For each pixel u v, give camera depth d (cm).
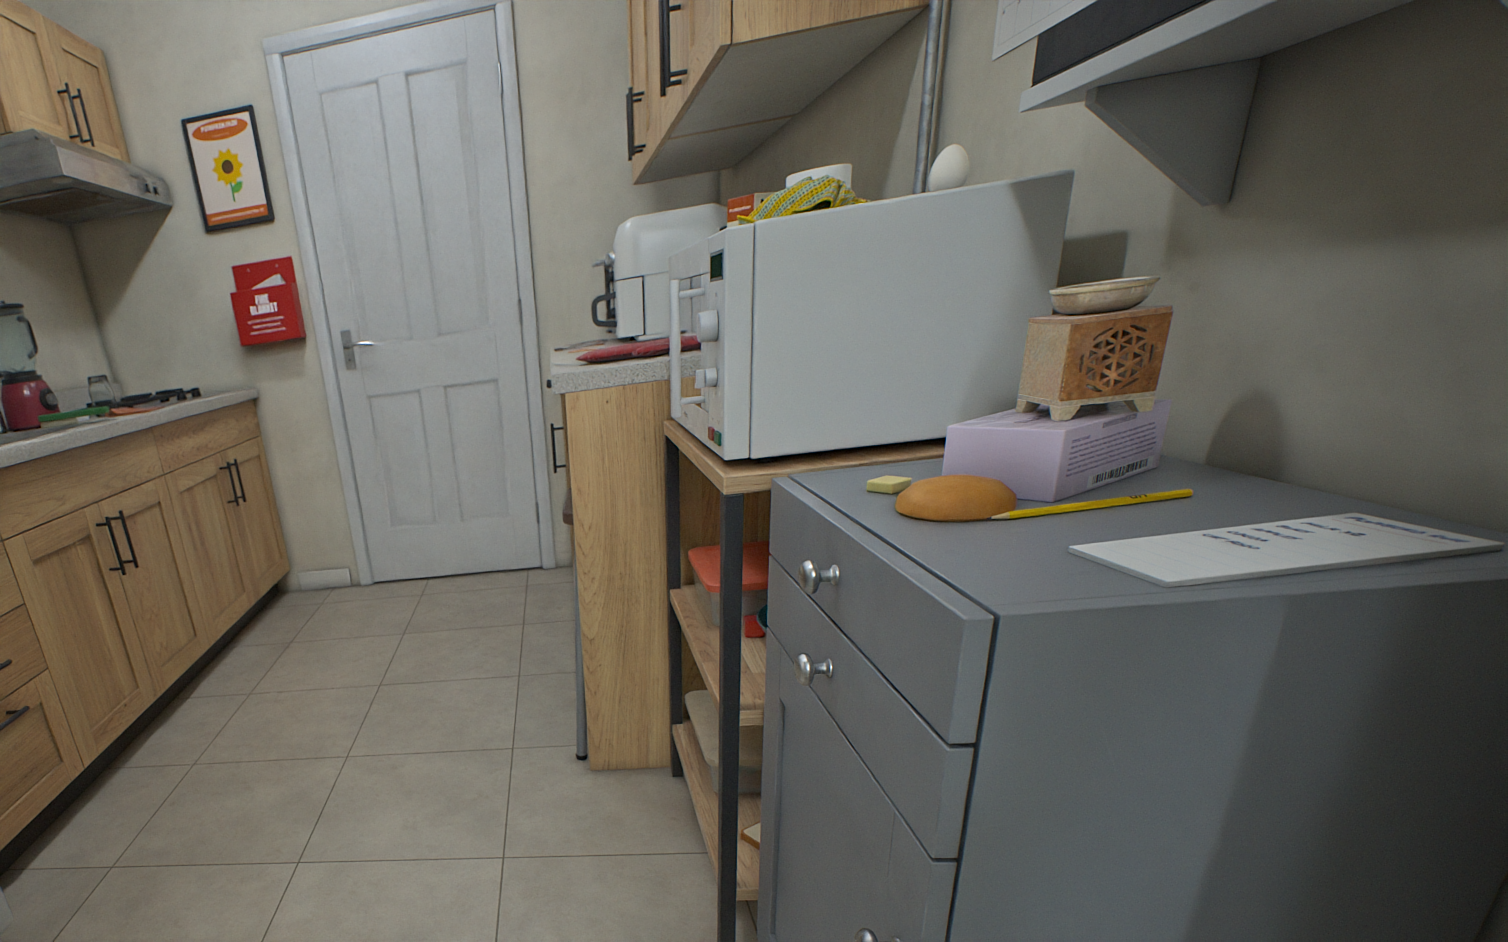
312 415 330.2
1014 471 72.8
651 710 178.3
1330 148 62.6
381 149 288.3
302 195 296.1
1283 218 67.0
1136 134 71.1
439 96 278.7
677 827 162.2
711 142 209.2
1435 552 49.4
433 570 350.7
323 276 307.7
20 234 282.7
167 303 320.0
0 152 236.4
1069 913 58.8
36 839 192.6
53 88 255.5
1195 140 70.7
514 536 339.3
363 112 283.9
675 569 159.9
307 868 166.8
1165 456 79.8
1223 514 62.0
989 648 51.9
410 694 240.9
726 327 94.1
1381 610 47.4
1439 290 55.7
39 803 183.1
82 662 204.1
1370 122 59.5
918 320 90.8
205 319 320.4
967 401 93.5
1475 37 52.5
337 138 288.5
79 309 315.0
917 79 129.1
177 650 253.4
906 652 60.7
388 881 159.0
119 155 292.9
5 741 174.7
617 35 264.2
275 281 303.2
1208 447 76.5
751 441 98.8
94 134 278.7
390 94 280.2
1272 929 57.0
